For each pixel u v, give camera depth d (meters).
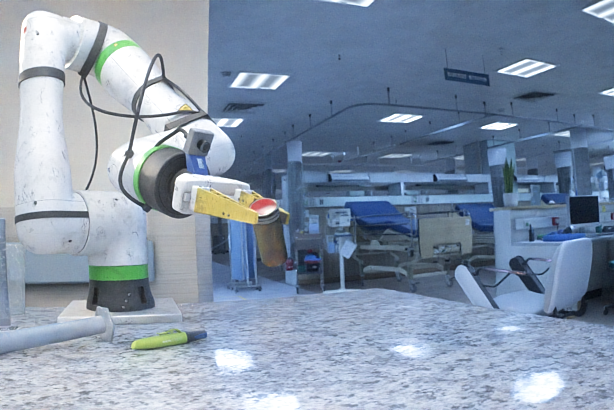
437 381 0.510
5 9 1.626
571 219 4.448
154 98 0.924
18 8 1.647
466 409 0.415
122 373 0.570
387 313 0.969
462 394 0.458
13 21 1.638
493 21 3.987
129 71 0.962
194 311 1.076
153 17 1.843
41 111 0.868
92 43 0.986
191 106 0.911
